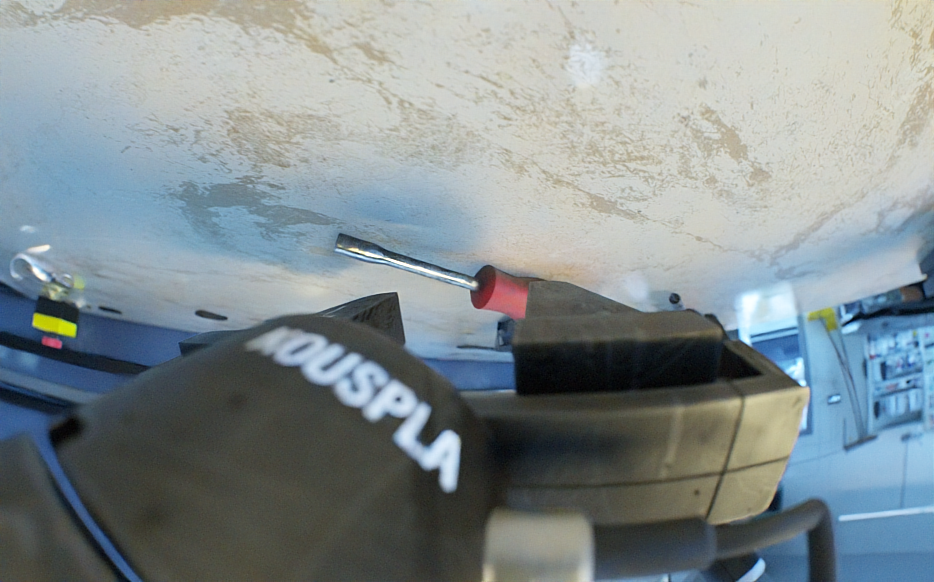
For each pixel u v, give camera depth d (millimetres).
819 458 2825
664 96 72
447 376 903
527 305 95
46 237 116
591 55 64
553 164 107
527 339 50
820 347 3228
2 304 265
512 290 190
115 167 83
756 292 257
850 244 136
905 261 142
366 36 60
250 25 51
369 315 120
